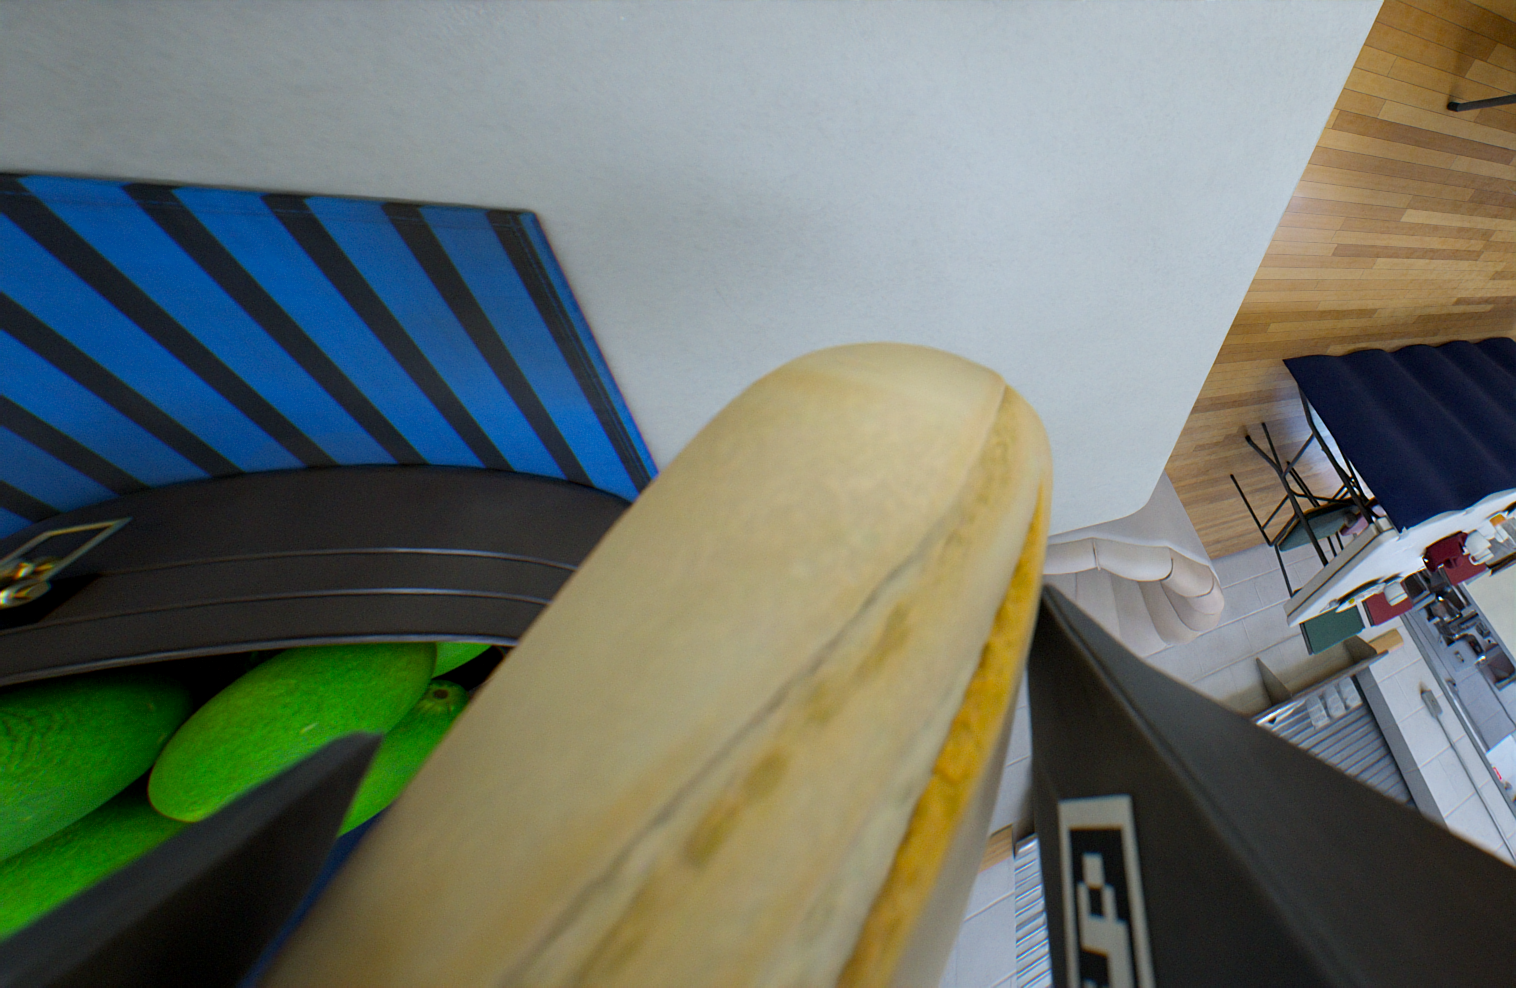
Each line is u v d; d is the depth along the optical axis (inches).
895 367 2.57
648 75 6.47
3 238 5.32
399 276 6.78
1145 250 11.75
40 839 6.05
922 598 2.09
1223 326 14.98
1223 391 74.85
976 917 75.04
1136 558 30.55
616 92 6.46
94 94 5.01
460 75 5.85
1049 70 8.28
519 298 7.48
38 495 6.88
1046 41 7.97
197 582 6.58
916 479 2.21
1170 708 2.03
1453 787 105.59
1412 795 107.97
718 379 9.78
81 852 6.30
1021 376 13.06
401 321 7.12
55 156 5.17
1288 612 65.74
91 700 6.33
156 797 6.45
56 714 6.11
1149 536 32.43
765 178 7.76
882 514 2.06
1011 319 11.61
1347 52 10.22
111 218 5.50
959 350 11.64
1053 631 2.69
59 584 6.19
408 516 8.01
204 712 6.86
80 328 5.97
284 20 5.14
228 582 6.69
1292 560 138.79
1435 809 102.64
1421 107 51.25
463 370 7.85
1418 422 67.70
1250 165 11.24
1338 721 116.80
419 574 7.73
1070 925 1.98
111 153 5.29
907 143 8.20
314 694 7.23
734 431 2.16
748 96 7.00
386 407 7.79
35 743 5.93
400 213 6.36
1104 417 15.83
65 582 6.22
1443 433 67.11
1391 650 125.68
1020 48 7.90
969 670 2.14
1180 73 9.17
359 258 6.50
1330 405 65.95
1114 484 19.19
